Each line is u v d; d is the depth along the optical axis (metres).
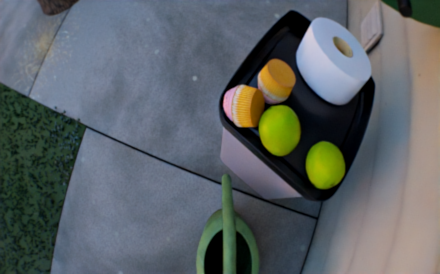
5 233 0.813
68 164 0.866
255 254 0.556
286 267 0.767
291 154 0.399
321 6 0.963
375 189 0.488
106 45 0.959
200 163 0.849
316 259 0.699
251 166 0.558
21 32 1.031
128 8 0.993
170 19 0.967
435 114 0.308
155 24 0.965
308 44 0.402
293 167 0.398
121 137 0.877
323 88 0.408
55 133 0.894
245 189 0.826
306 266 0.744
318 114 0.417
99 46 0.960
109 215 0.824
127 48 0.949
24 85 0.953
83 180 0.852
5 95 0.942
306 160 0.376
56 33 1.004
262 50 0.451
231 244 0.454
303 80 0.438
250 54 0.409
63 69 0.951
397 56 0.489
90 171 0.857
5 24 1.070
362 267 0.431
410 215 0.325
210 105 0.886
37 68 0.966
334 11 0.957
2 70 0.990
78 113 0.904
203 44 0.935
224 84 0.900
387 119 0.504
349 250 0.526
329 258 0.606
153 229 0.811
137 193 0.837
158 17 0.972
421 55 0.367
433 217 0.259
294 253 0.776
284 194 0.540
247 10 0.962
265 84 0.382
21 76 0.965
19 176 0.865
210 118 0.877
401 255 0.311
